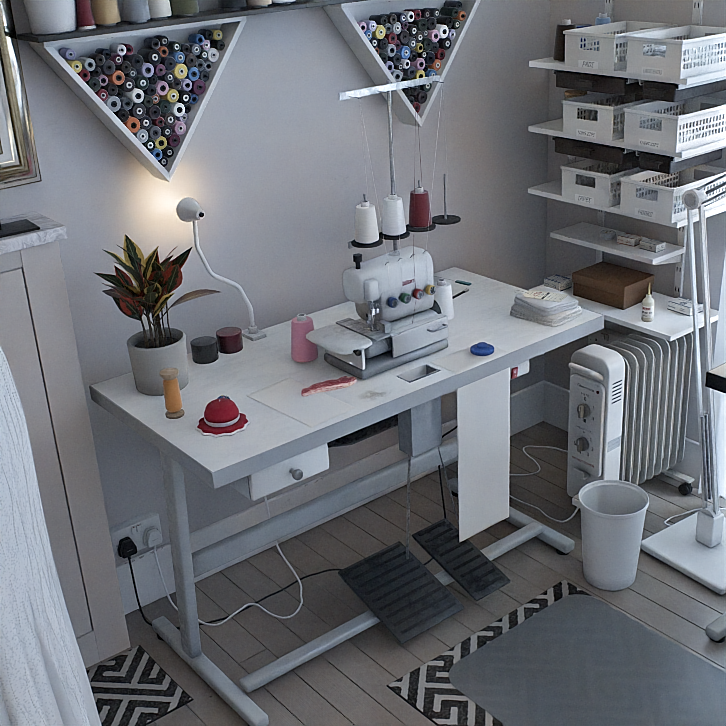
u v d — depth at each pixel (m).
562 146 3.061
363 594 2.787
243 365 2.603
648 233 3.247
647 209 2.863
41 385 2.417
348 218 3.031
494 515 2.742
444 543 2.970
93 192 2.518
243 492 2.247
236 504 3.080
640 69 2.750
